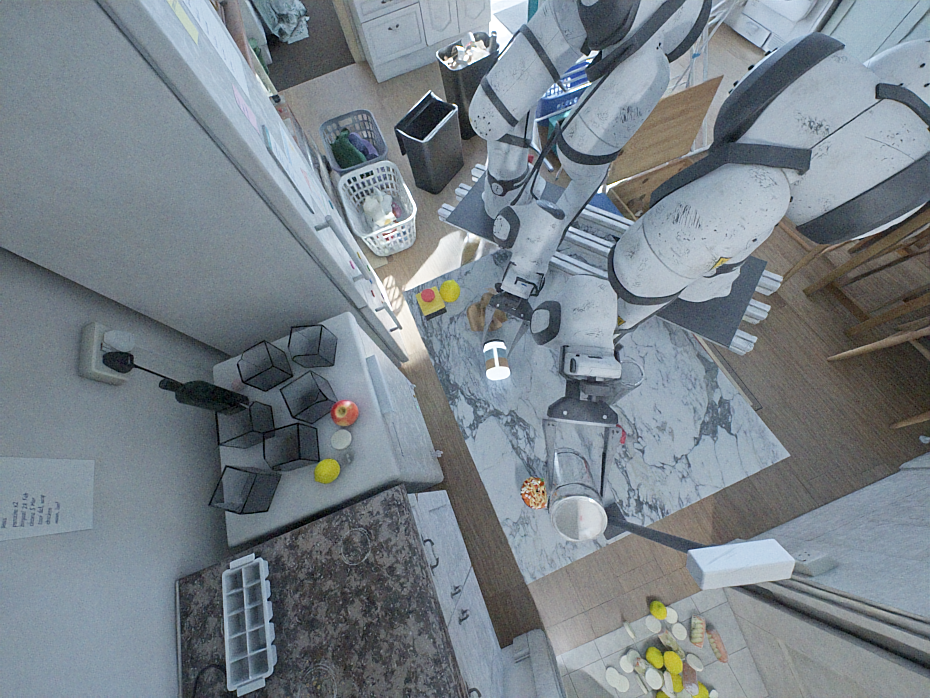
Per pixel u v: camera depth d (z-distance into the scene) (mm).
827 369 1657
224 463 963
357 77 3073
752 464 753
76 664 591
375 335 1514
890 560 950
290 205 833
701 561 337
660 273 408
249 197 778
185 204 739
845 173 311
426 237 2274
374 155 2373
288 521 885
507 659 1299
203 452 1035
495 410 868
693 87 1525
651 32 451
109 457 775
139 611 712
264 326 1183
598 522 508
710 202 340
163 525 831
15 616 546
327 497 893
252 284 1001
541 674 1084
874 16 1995
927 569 861
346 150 2386
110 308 927
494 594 1476
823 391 1622
